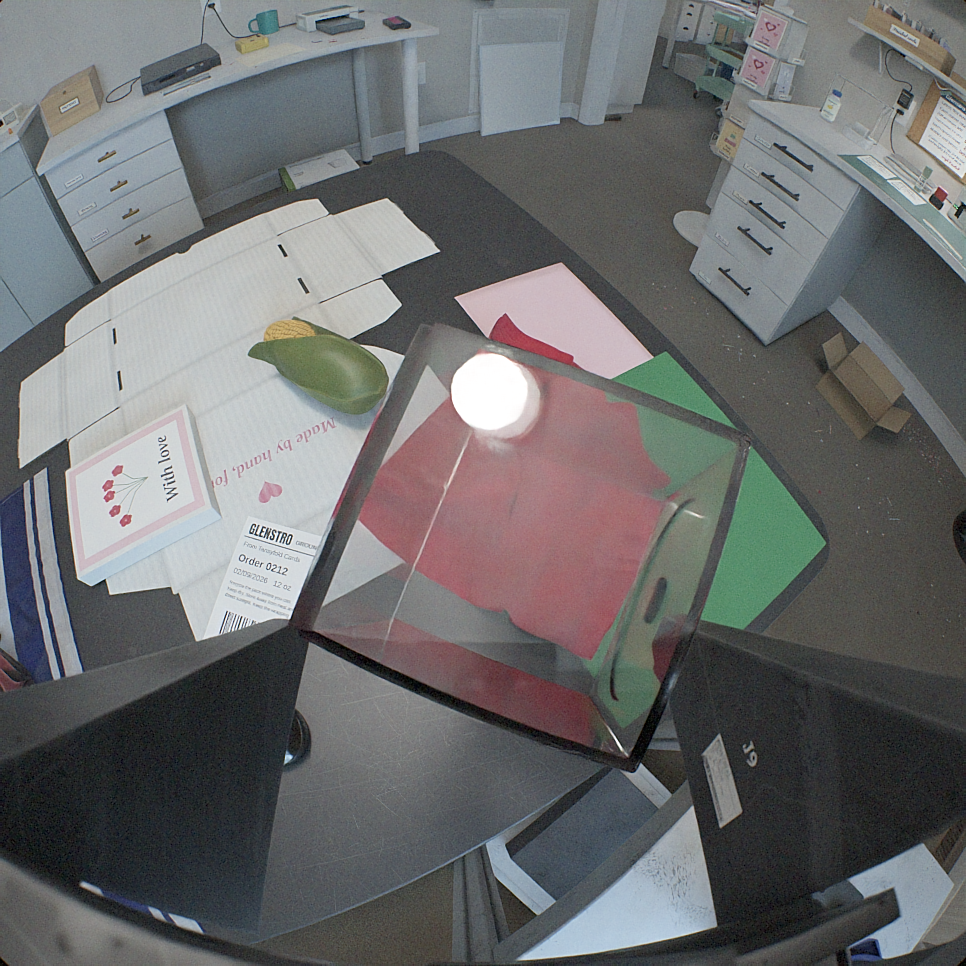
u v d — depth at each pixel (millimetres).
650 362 488
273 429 429
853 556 1196
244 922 56
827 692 51
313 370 396
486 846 705
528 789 309
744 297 1464
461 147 2057
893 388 1348
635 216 1845
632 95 2334
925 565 1186
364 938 738
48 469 399
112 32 870
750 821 62
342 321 491
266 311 496
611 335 502
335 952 712
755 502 421
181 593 355
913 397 1483
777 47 992
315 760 310
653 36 1975
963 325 1154
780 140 1017
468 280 530
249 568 369
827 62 1048
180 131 1388
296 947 706
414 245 553
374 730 324
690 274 1688
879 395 1384
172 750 52
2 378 455
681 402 467
